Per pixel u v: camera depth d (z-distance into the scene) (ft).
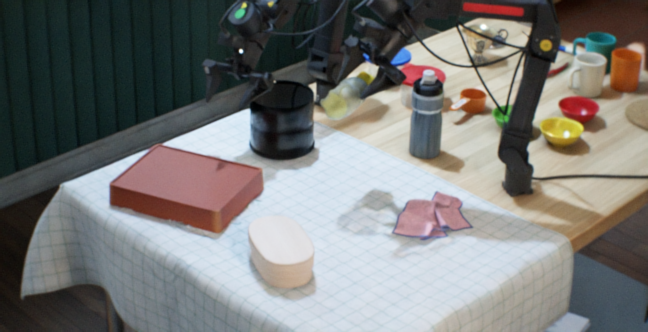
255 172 8.727
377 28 8.226
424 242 8.245
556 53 8.200
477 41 10.680
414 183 8.944
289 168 9.113
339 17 9.705
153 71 15.038
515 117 8.535
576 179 9.036
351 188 8.867
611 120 9.908
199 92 15.720
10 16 13.235
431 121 9.132
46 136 14.190
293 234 7.935
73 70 14.147
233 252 8.103
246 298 7.620
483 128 9.739
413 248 8.178
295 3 9.206
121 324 9.364
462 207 8.654
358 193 8.806
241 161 9.196
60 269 8.973
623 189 8.913
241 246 8.169
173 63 15.230
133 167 8.763
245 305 7.590
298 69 16.881
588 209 8.655
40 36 13.628
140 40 14.713
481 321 7.713
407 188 8.879
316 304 7.600
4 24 13.214
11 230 13.625
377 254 8.109
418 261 8.041
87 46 14.165
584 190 8.893
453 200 8.605
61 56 13.943
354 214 8.552
